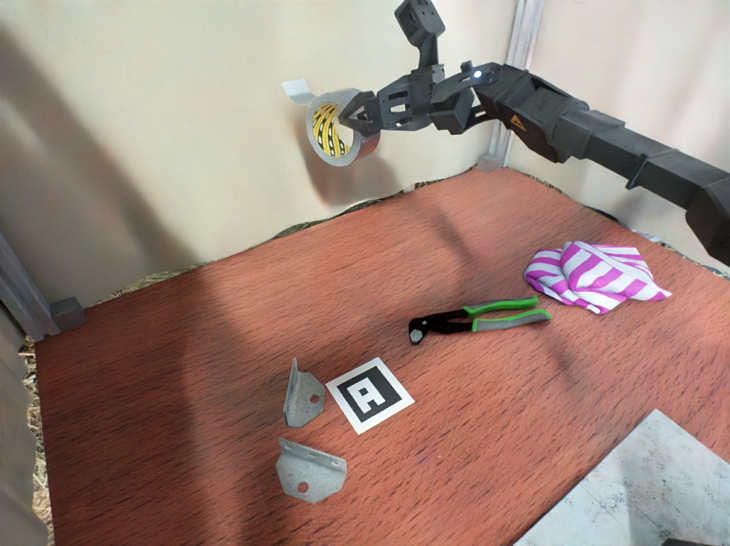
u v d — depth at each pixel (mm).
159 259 792
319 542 463
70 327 698
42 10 512
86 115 602
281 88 745
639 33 781
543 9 921
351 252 863
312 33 712
